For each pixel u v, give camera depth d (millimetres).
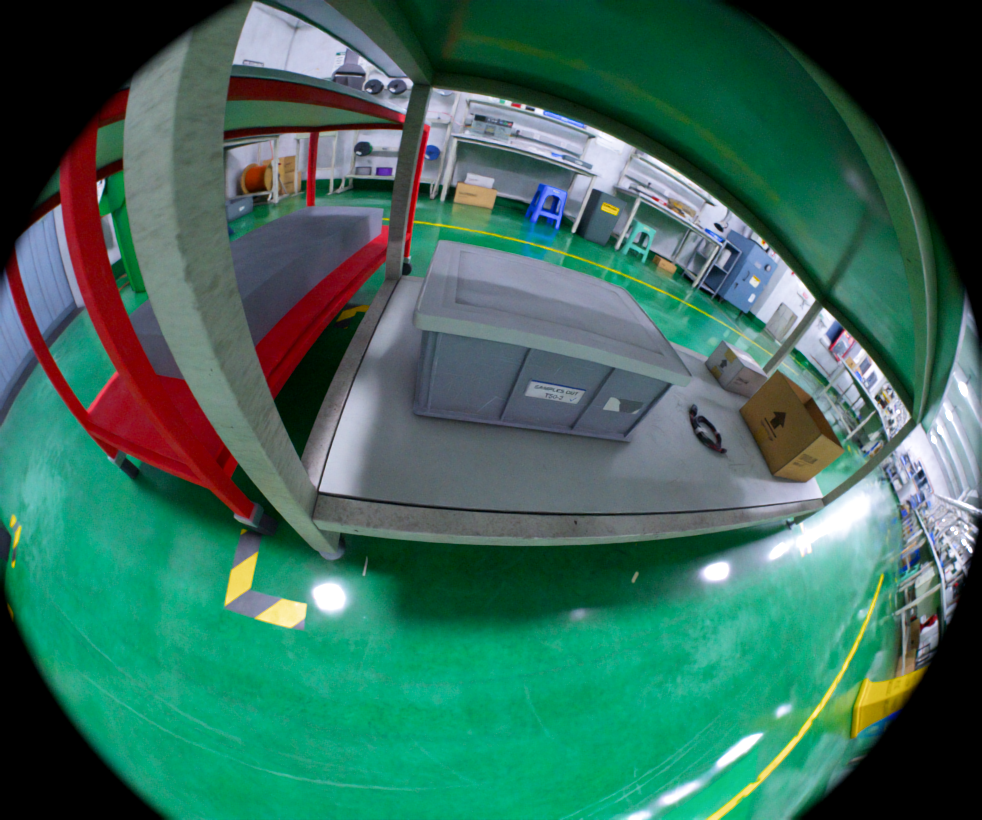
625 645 452
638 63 114
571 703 369
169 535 358
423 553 503
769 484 566
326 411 409
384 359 501
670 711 354
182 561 343
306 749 227
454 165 2538
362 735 276
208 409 150
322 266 571
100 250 56
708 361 873
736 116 115
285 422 593
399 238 618
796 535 748
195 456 239
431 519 349
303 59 970
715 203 2364
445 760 274
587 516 400
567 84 256
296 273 476
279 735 227
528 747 307
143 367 144
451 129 2149
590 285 509
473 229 1898
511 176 2723
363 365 481
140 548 309
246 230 1375
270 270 410
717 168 333
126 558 279
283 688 287
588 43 107
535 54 170
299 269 481
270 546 430
